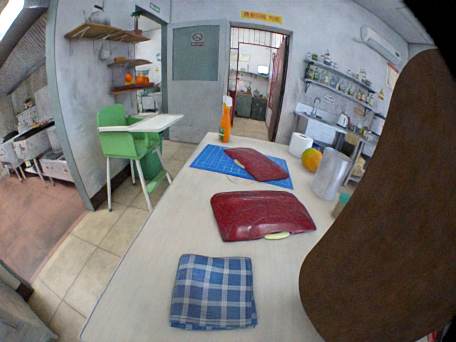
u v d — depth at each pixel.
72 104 0.865
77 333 0.573
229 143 0.767
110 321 0.189
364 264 0.107
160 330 0.190
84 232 1.183
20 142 1.202
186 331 0.191
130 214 1.381
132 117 1.194
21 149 1.180
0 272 0.433
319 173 0.436
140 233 0.337
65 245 1.054
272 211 0.374
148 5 1.002
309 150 0.553
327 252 0.160
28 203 1.411
